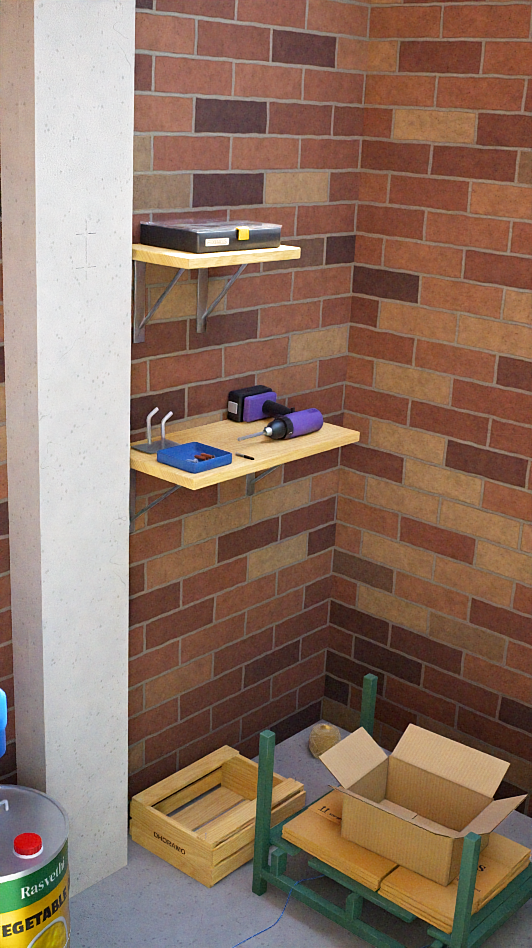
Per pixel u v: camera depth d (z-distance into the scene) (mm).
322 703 3148
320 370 2775
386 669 2971
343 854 2304
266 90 2398
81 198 1976
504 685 2728
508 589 2665
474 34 2428
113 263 2067
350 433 2492
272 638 2895
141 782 2641
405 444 2781
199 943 2285
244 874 2503
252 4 2306
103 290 2065
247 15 2303
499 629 2705
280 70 2415
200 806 2731
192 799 2769
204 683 2729
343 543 2982
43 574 2122
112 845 2461
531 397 2520
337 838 2355
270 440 2411
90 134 1957
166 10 2141
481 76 2438
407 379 2737
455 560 2751
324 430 2506
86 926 2317
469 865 2019
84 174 1968
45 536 2103
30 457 2065
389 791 2478
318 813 2438
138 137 2167
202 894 2432
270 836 2413
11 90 1889
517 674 2696
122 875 2480
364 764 2404
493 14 2388
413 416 2747
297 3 2404
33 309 1969
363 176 2700
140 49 2118
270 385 2645
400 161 2622
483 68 2431
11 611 2214
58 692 2226
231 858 2476
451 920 2134
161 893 2428
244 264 2298
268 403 2533
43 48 1841
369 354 2798
